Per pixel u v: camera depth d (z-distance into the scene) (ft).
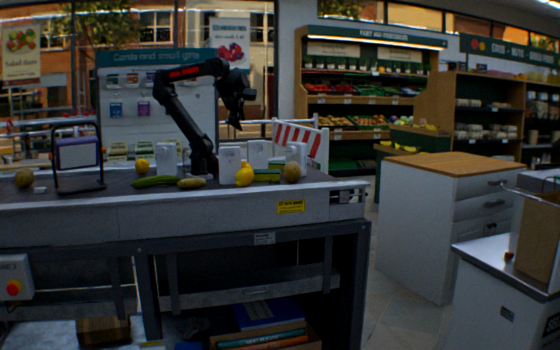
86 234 3.743
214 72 4.486
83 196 4.054
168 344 5.232
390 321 6.687
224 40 18.205
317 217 4.484
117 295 3.984
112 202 3.656
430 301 7.302
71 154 4.199
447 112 11.686
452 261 6.935
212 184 4.645
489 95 12.915
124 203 3.695
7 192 4.176
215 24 17.907
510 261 4.370
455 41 21.928
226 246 4.117
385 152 13.431
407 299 7.433
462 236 6.925
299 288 4.653
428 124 12.247
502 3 22.127
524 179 5.182
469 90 12.585
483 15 22.220
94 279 4.252
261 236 4.201
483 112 12.969
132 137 10.131
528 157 14.200
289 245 6.600
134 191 4.294
